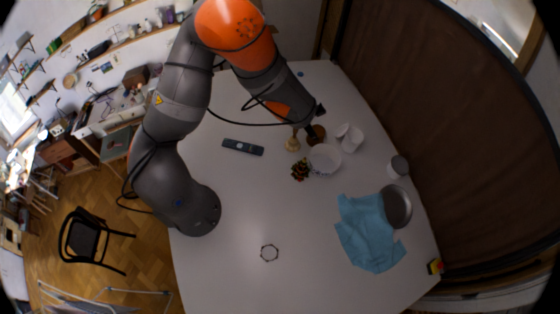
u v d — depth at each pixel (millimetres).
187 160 920
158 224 1573
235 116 1070
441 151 691
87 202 1555
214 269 679
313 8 1467
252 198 845
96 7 686
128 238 1454
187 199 484
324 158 953
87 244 960
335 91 1225
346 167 943
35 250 928
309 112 610
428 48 594
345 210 799
